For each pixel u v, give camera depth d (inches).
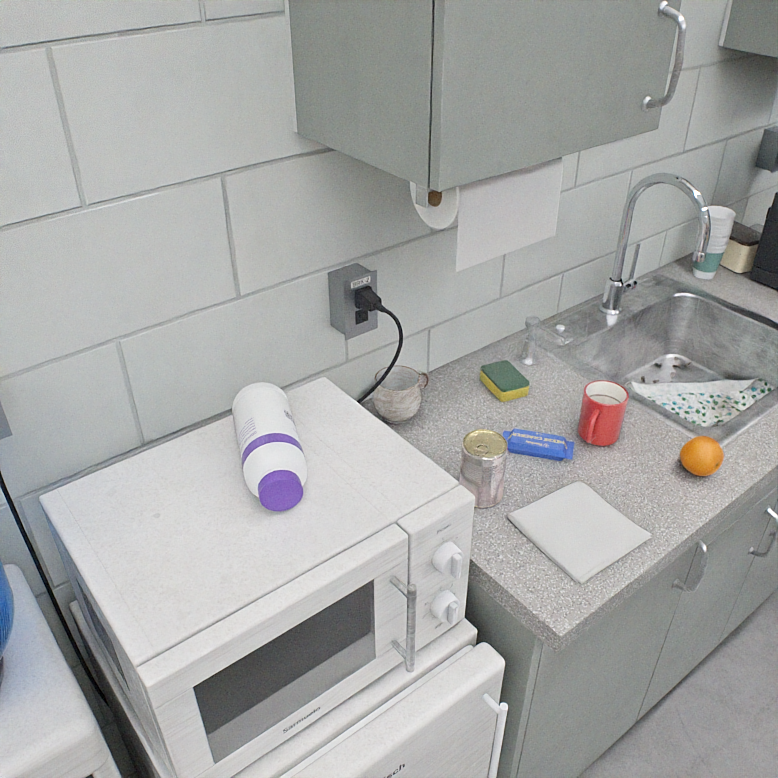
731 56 68.97
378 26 34.54
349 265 51.35
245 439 38.14
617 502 49.32
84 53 34.97
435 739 41.69
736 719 74.48
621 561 45.12
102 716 56.65
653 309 71.56
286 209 46.22
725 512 49.49
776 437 54.83
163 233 41.83
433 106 33.68
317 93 40.46
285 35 40.89
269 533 36.37
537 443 52.82
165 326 44.66
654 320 72.51
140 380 45.28
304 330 51.68
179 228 42.30
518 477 51.38
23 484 43.45
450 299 59.76
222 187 42.80
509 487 50.56
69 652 51.60
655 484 50.73
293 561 34.90
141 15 35.77
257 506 37.90
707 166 75.21
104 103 36.61
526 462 52.67
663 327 74.18
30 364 40.41
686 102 67.77
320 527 36.70
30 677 35.46
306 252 48.71
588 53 37.59
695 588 53.37
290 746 38.44
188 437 42.46
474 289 61.05
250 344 49.30
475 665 42.59
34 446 42.79
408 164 36.51
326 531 36.48
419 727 39.74
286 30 40.64
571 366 62.43
